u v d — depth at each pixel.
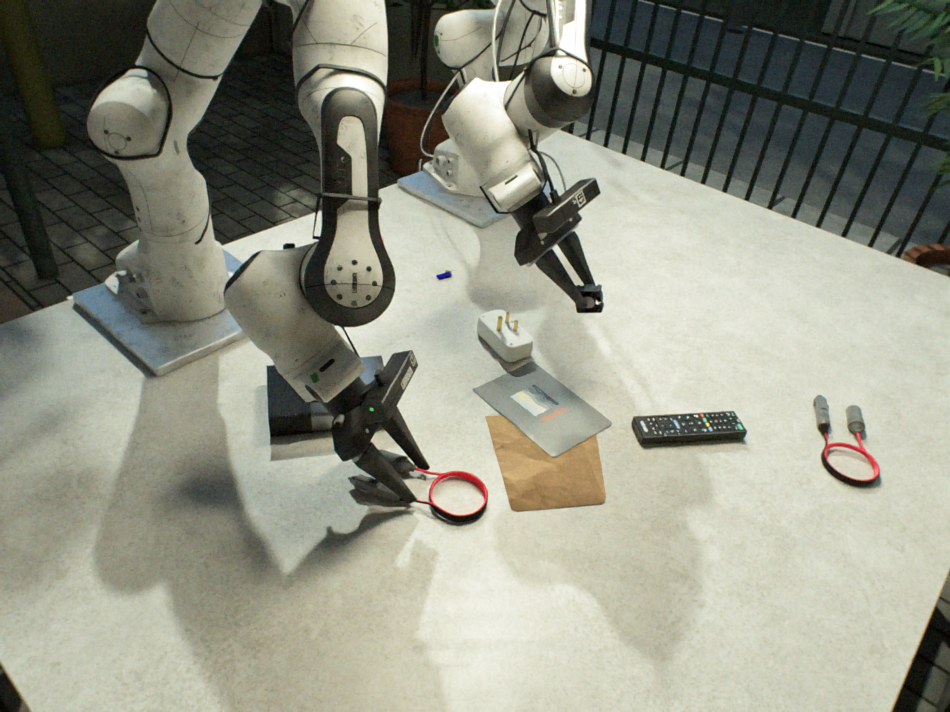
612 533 0.939
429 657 0.782
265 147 3.694
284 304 0.833
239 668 0.755
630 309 1.372
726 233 1.665
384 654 0.781
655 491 1.004
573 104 0.966
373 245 0.780
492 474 1.003
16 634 0.766
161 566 0.844
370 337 1.231
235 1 0.918
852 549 0.953
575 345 1.264
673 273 1.496
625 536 0.937
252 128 3.886
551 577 0.877
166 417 1.038
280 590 0.832
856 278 1.545
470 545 0.904
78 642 0.764
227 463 0.978
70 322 1.194
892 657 0.832
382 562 0.873
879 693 0.796
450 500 0.959
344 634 0.795
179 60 0.960
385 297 0.793
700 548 0.932
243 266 0.826
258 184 3.349
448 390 1.138
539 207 1.037
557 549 0.911
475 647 0.796
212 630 0.786
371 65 0.815
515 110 1.019
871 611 0.879
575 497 0.979
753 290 1.468
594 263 1.501
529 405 1.122
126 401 1.057
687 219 1.706
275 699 0.733
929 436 1.150
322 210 0.777
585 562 0.899
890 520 1.000
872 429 1.151
